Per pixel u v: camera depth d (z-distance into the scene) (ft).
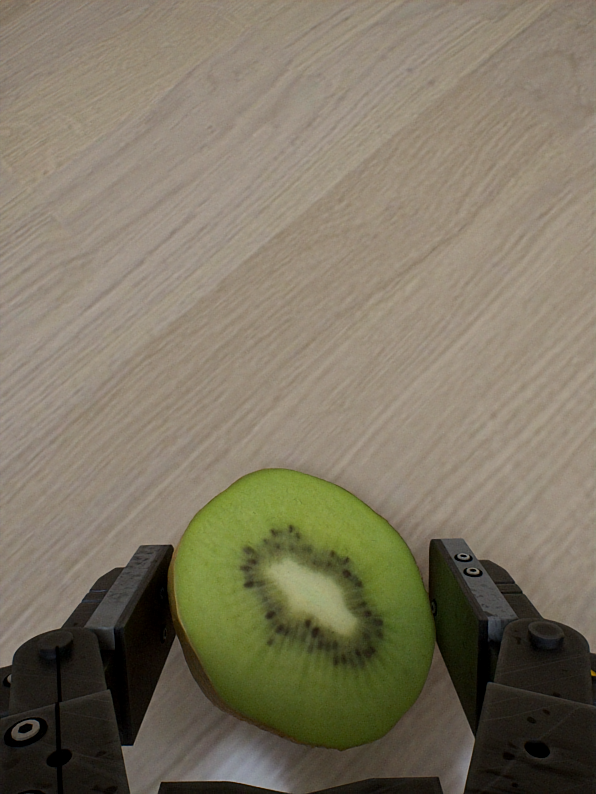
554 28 0.716
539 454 0.518
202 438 0.559
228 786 0.205
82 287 0.642
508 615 0.309
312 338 0.587
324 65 0.734
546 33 0.715
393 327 0.582
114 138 0.725
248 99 0.726
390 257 0.614
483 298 0.583
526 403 0.537
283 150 0.687
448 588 0.371
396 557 0.429
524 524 0.497
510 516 0.500
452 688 0.455
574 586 0.474
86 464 0.561
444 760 0.438
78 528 0.538
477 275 0.594
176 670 0.482
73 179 0.706
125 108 0.744
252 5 0.794
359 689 0.368
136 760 0.460
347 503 0.436
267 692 0.346
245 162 0.686
